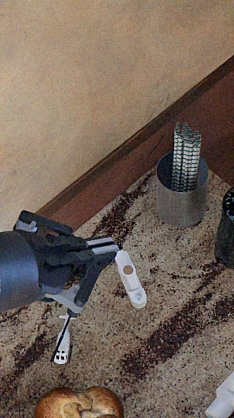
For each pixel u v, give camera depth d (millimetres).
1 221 1002
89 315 1077
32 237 703
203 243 1112
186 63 1070
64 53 851
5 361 1059
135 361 1023
